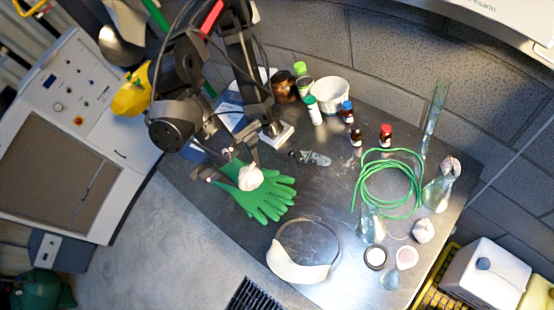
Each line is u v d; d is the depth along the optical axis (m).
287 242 0.574
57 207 0.830
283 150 0.640
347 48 0.526
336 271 0.558
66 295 1.210
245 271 1.439
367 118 0.667
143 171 1.490
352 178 0.617
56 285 1.050
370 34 0.453
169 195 1.576
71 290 1.322
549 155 0.473
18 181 0.505
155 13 0.470
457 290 1.015
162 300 1.367
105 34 0.554
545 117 0.398
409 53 0.456
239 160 0.629
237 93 0.703
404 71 0.514
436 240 0.578
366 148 0.640
